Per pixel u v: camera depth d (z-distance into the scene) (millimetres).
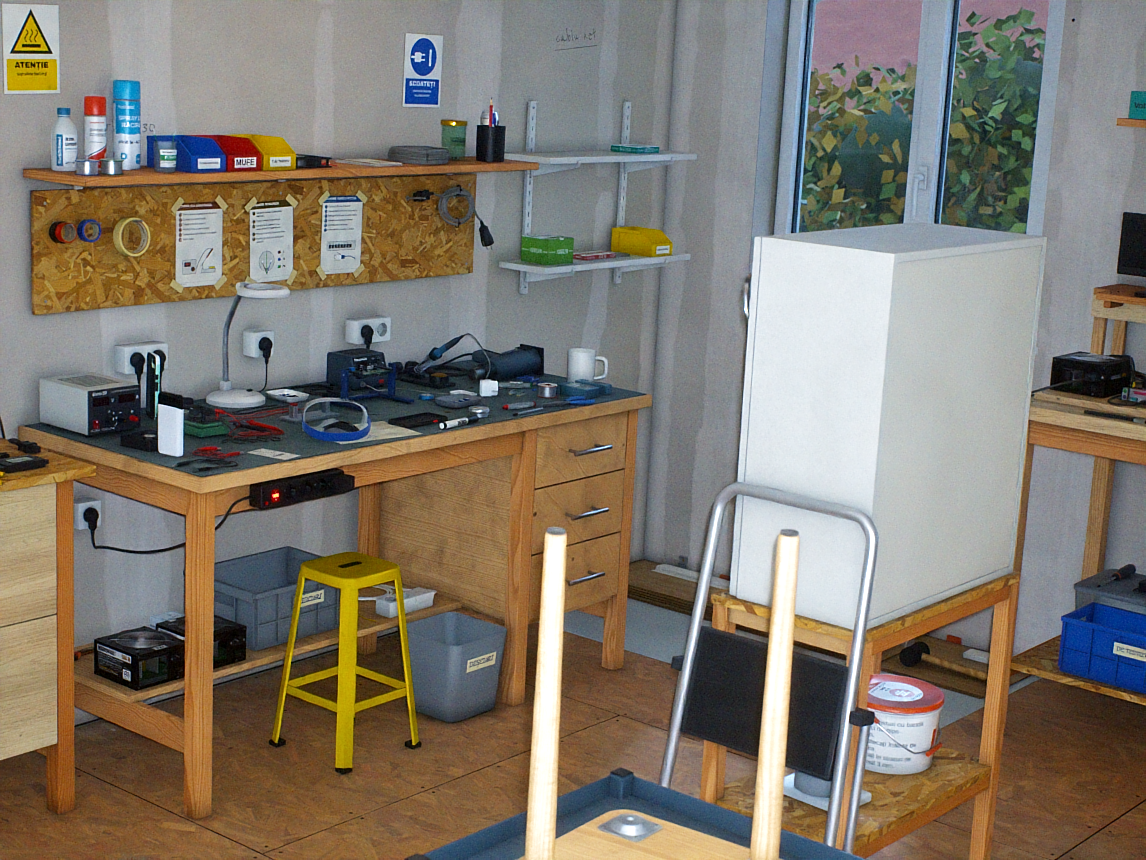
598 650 5595
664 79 6186
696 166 6201
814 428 3527
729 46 6059
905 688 4042
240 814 4329
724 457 6281
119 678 4461
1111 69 5264
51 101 4422
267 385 5090
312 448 4413
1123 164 5278
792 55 6060
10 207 4386
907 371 3488
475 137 5546
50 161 4448
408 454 4629
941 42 5697
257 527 5151
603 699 5190
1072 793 4704
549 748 2234
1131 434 4685
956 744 4993
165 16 4628
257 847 4163
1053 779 4788
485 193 5620
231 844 4172
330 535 5370
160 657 4518
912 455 3558
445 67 5400
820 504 3516
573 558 5193
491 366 5328
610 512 5286
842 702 3482
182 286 4782
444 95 5417
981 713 5234
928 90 5745
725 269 6181
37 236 4432
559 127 5826
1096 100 5304
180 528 4944
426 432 4646
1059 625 5584
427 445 4616
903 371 3477
